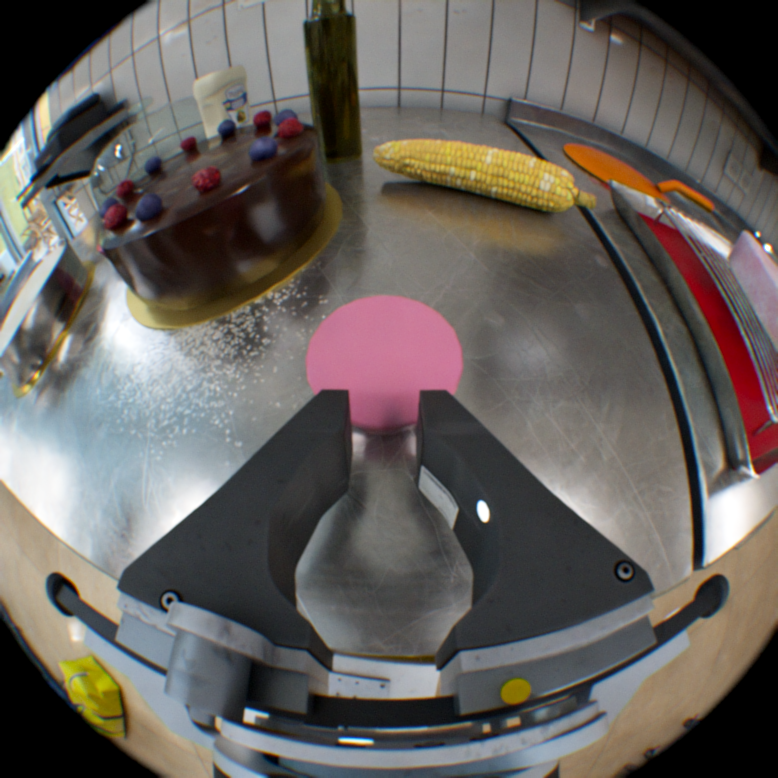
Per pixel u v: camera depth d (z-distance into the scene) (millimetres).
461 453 77
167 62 214
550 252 206
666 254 179
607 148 402
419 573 115
